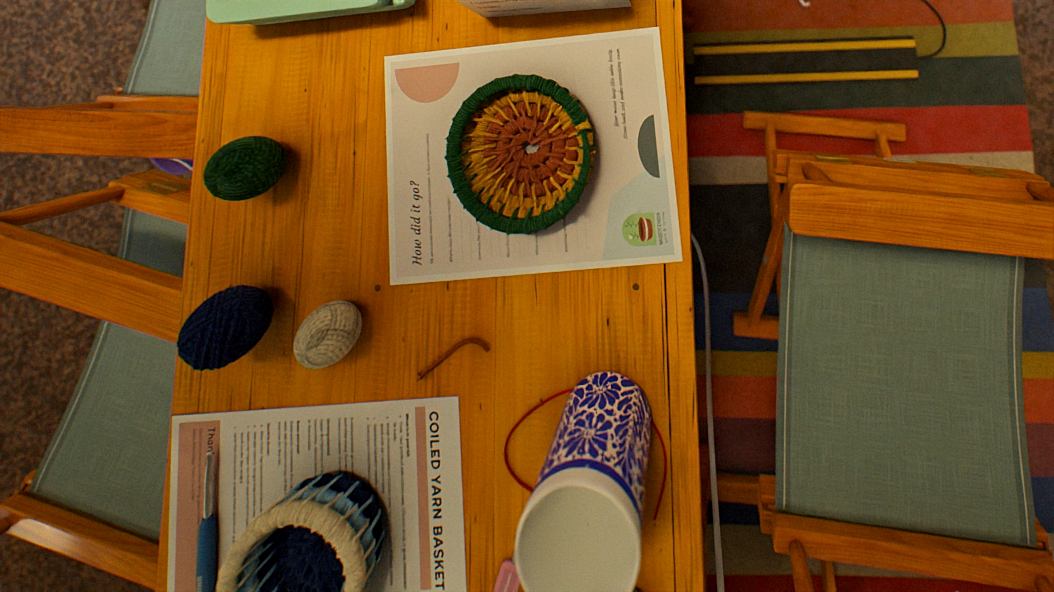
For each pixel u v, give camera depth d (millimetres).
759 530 1011
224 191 357
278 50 420
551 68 400
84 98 1237
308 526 327
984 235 462
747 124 1092
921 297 661
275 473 375
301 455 375
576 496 328
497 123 384
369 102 408
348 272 391
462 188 361
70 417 713
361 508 347
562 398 368
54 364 1156
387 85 408
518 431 368
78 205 655
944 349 652
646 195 382
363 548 337
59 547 653
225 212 405
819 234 473
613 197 384
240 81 418
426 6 415
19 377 1158
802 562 567
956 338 653
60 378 1150
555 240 383
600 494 334
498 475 365
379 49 413
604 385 350
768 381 1046
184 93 751
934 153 1082
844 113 1106
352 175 401
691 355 366
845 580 990
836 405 649
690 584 347
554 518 306
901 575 984
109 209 1195
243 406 384
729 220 1093
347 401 379
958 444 631
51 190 1212
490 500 363
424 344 380
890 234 468
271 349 388
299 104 412
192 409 386
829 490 625
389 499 367
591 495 333
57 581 1094
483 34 409
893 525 613
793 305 672
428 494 366
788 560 1001
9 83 1257
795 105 1115
